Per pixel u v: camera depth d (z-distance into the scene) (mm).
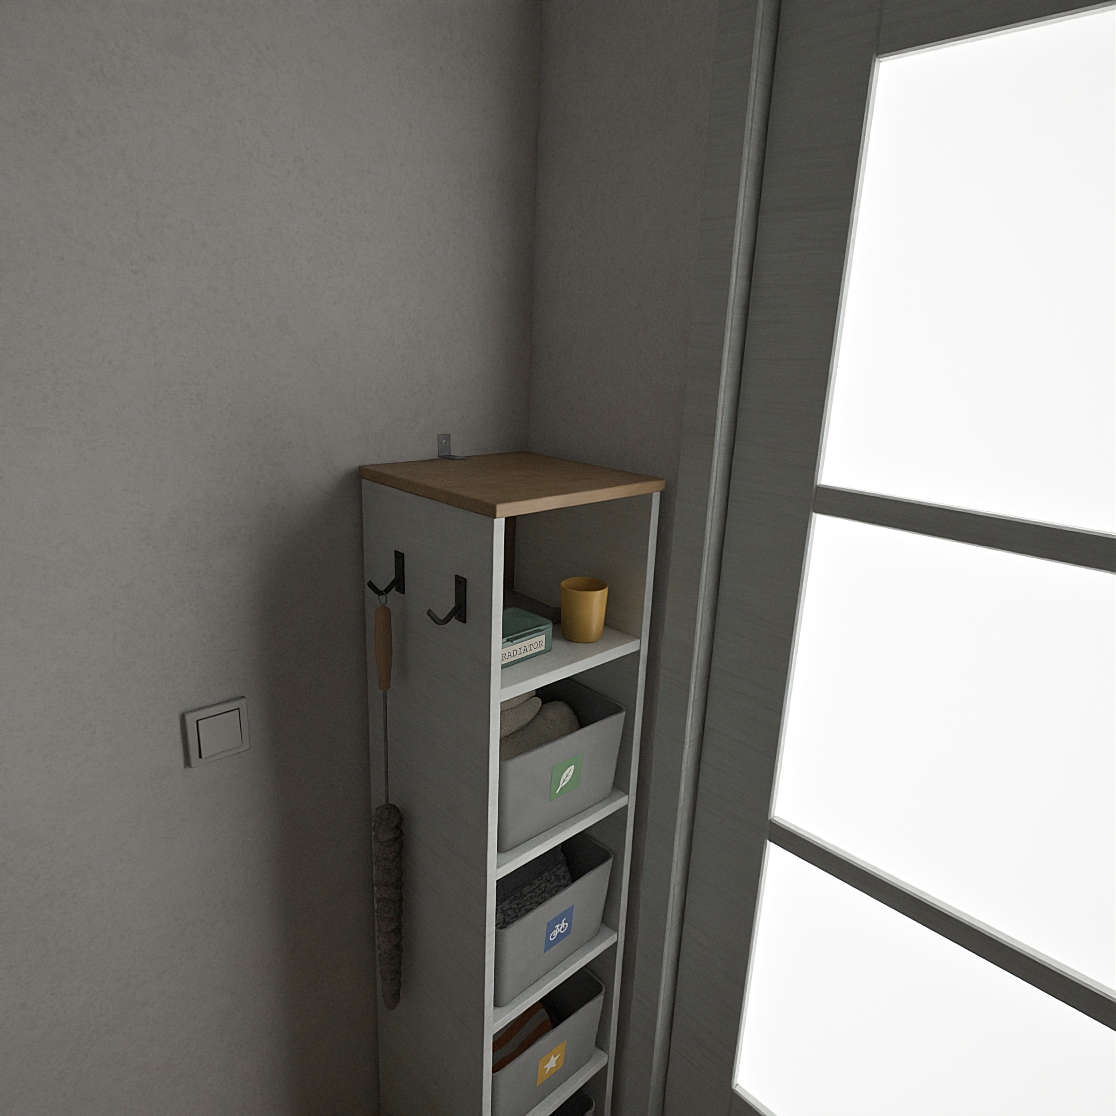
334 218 988
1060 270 764
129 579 915
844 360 938
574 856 1316
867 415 928
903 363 888
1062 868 852
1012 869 892
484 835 1003
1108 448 759
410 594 1040
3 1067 942
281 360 982
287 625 1074
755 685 1091
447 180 1090
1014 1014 917
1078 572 795
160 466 910
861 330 917
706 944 1244
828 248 912
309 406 1023
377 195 1022
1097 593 786
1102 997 829
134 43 798
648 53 1015
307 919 1216
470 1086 1145
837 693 1018
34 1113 982
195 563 965
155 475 908
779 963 1163
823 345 936
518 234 1198
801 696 1059
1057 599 813
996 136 784
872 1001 1056
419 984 1213
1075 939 854
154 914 1034
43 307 795
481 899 1035
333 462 1066
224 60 859
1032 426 803
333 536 1092
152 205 843
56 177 778
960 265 828
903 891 977
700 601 1091
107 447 866
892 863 1000
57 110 766
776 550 1031
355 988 1323
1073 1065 878
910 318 874
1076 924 851
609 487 999
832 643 1011
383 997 1217
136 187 828
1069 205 750
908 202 855
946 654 906
